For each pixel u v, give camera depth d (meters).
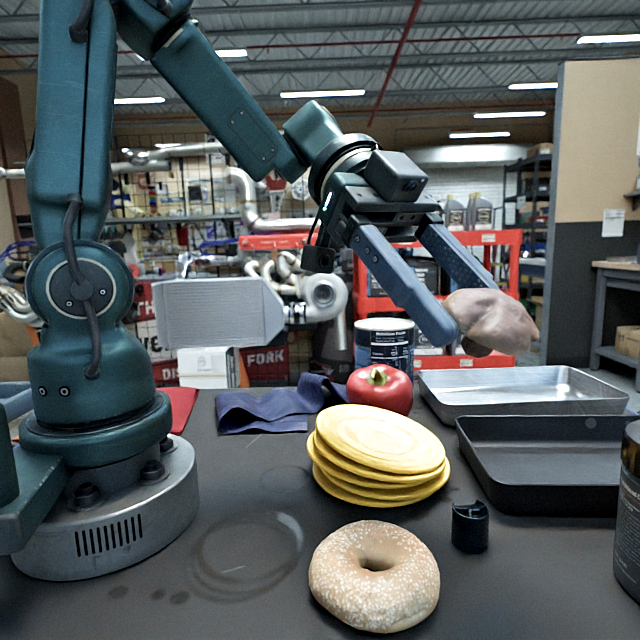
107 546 0.302
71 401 0.307
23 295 2.409
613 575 0.292
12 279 2.431
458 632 0.253
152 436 0.335
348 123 9.758
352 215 0.289
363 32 6.381
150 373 0.354
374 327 0.604
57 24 0.278
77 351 0.309
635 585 0.269
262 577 0.300
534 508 0.350
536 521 0.349
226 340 1.903
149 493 0.325
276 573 0.303
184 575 0.304
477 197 2.324
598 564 0.302
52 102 0.283
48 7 0.275
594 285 3.442
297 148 0.374
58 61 0.281
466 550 0.316
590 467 0.422
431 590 0.261
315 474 0.411
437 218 0.327
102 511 0.304
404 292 0.258
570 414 0.520
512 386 0.648
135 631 0.260
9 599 0.287
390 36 6.532
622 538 0.278
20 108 6.728
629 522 0.270
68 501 0.318
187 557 0.321
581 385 0.614
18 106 6.684
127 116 9.783
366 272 2.362
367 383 0.527
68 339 0.309
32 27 5.873
